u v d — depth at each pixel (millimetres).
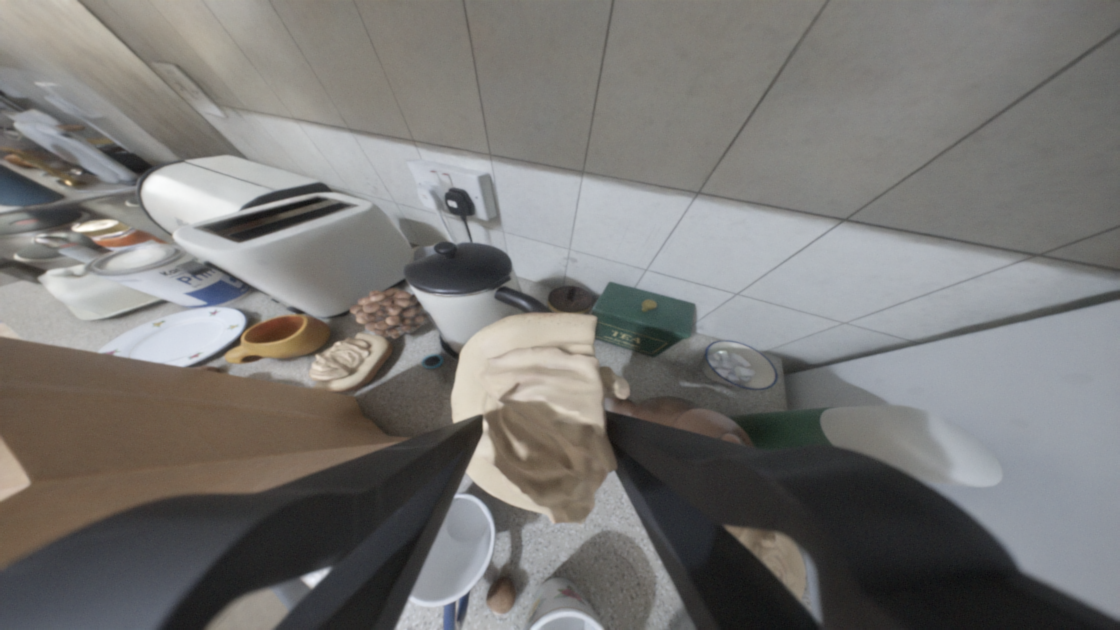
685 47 181
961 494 194
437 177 360
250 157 598
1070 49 129
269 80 368
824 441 206
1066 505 156
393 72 283
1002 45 135
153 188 471
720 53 177
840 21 148
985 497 184
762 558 210
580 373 70
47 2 415
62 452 78
